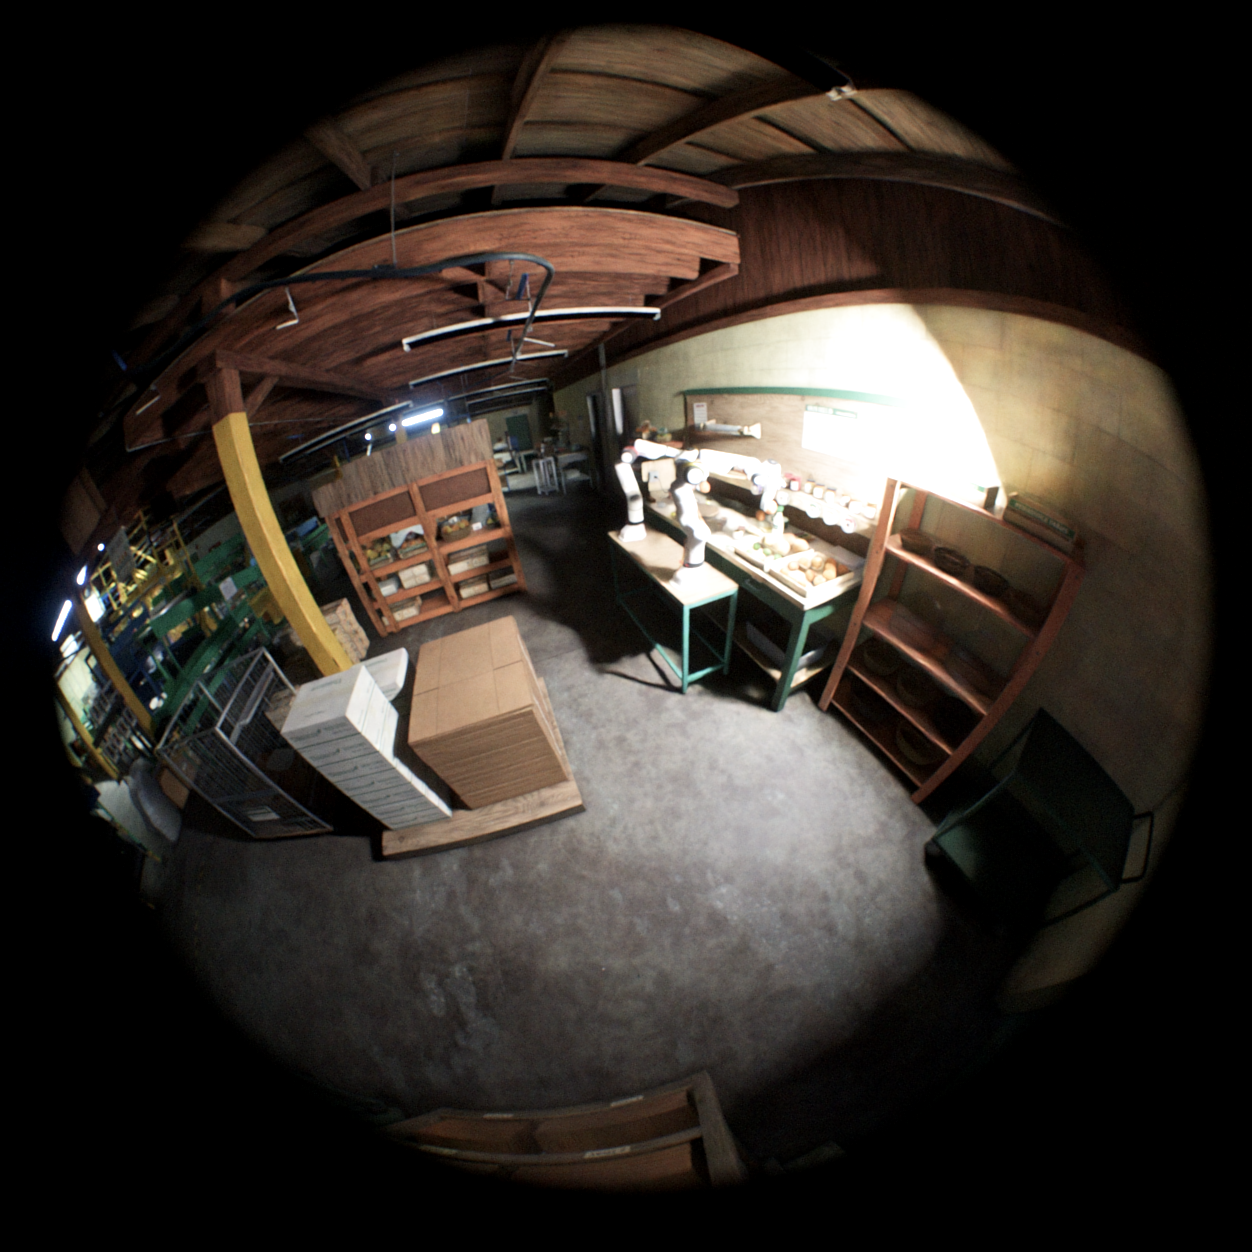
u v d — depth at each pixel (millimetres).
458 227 929
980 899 674
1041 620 710
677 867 1309
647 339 3253
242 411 886
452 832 1362
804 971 773
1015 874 590
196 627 1830
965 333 678
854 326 1195
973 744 943
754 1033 576
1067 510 564
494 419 11920
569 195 1665
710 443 2889
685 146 727
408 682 1569
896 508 1463
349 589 4376
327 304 1049
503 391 10538
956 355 785
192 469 1572
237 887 669
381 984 643
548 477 7379
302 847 1161
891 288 893
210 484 2348
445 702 1293
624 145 777
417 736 1138
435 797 1359
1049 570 718
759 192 1054
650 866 1326
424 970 788
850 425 1538
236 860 833
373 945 816
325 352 1521
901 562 1527
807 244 1115
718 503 2837
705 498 2958
